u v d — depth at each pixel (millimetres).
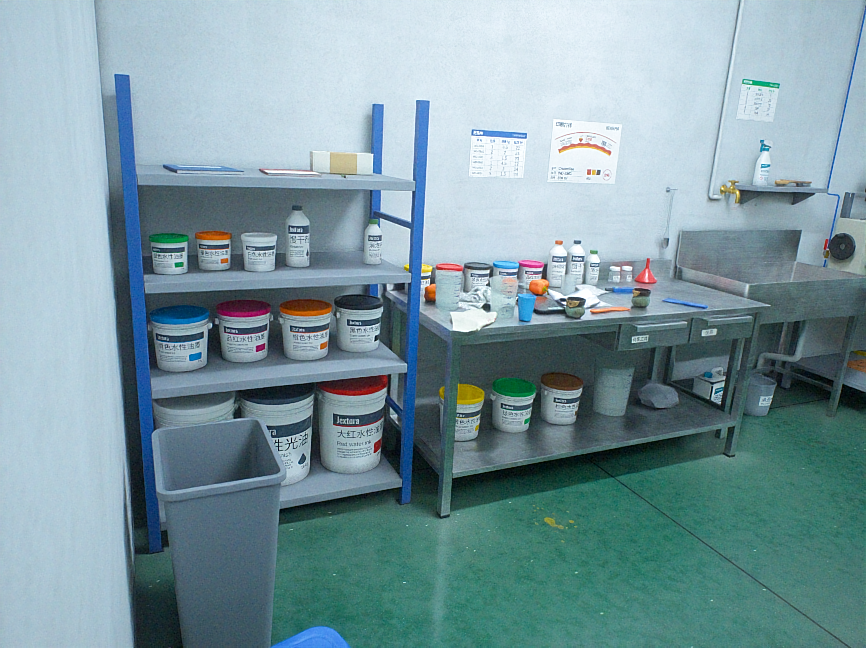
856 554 2528
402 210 2915
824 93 3838
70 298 717
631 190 3427
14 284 391
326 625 2007
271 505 1716
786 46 3616
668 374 3807
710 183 3636
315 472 2675
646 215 3515
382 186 2293
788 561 2459
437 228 3011
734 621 2124
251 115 2544
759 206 3861
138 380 2119
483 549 2428
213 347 2594
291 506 2479
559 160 3190
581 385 3044
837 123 3953
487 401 3307
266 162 2615
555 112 3111
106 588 935
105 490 1061
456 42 2814
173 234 2246
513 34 2915
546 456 2759
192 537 1650
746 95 3586
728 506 2824
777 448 3422
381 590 2176
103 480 1031
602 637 2022
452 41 2805
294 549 2365
